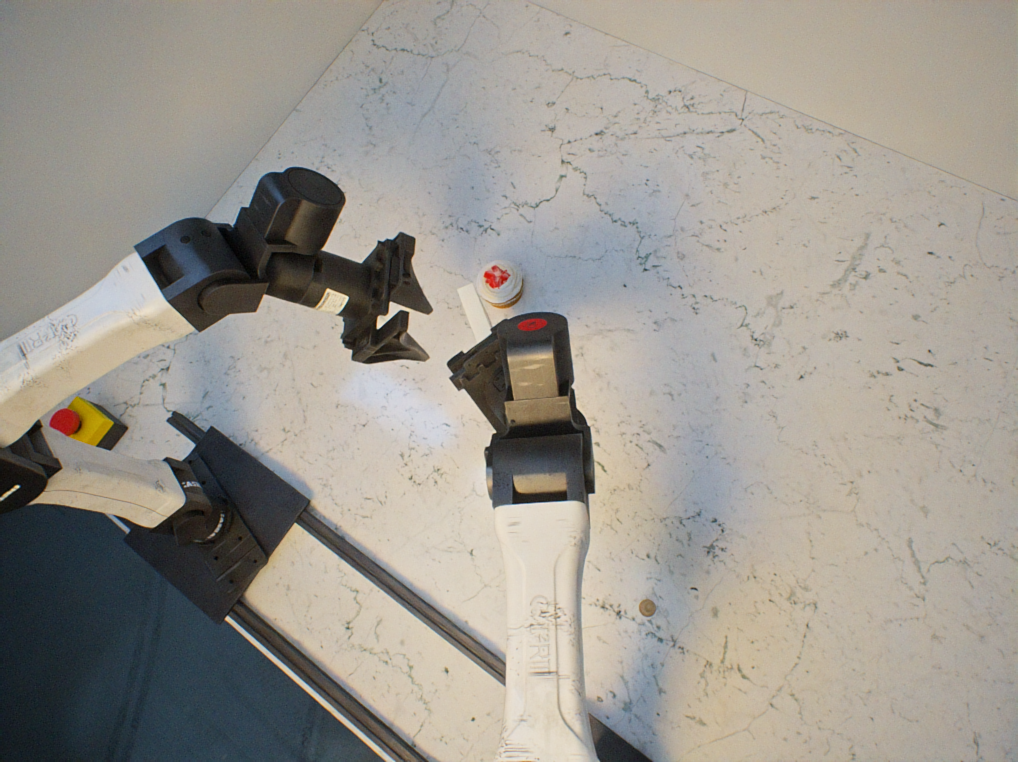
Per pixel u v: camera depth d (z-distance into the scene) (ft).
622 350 3.238
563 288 3.383
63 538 6.072
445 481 3.189
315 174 2.091
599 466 3.093
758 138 3.454
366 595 3.091
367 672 2.991
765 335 3.147
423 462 3.234
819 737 2.642
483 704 2.875
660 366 3.185
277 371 3.507
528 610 1.531
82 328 1.874
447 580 3.052
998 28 2.548
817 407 3.013
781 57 3.239
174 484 2.731
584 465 1.725
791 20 3.038
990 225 3.128
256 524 3.186
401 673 2.966
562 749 1.380
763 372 3.098
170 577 3.178
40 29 2.748
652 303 3.284
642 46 3.720
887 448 2.915
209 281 1.919
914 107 3.043
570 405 1.907
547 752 1.382
